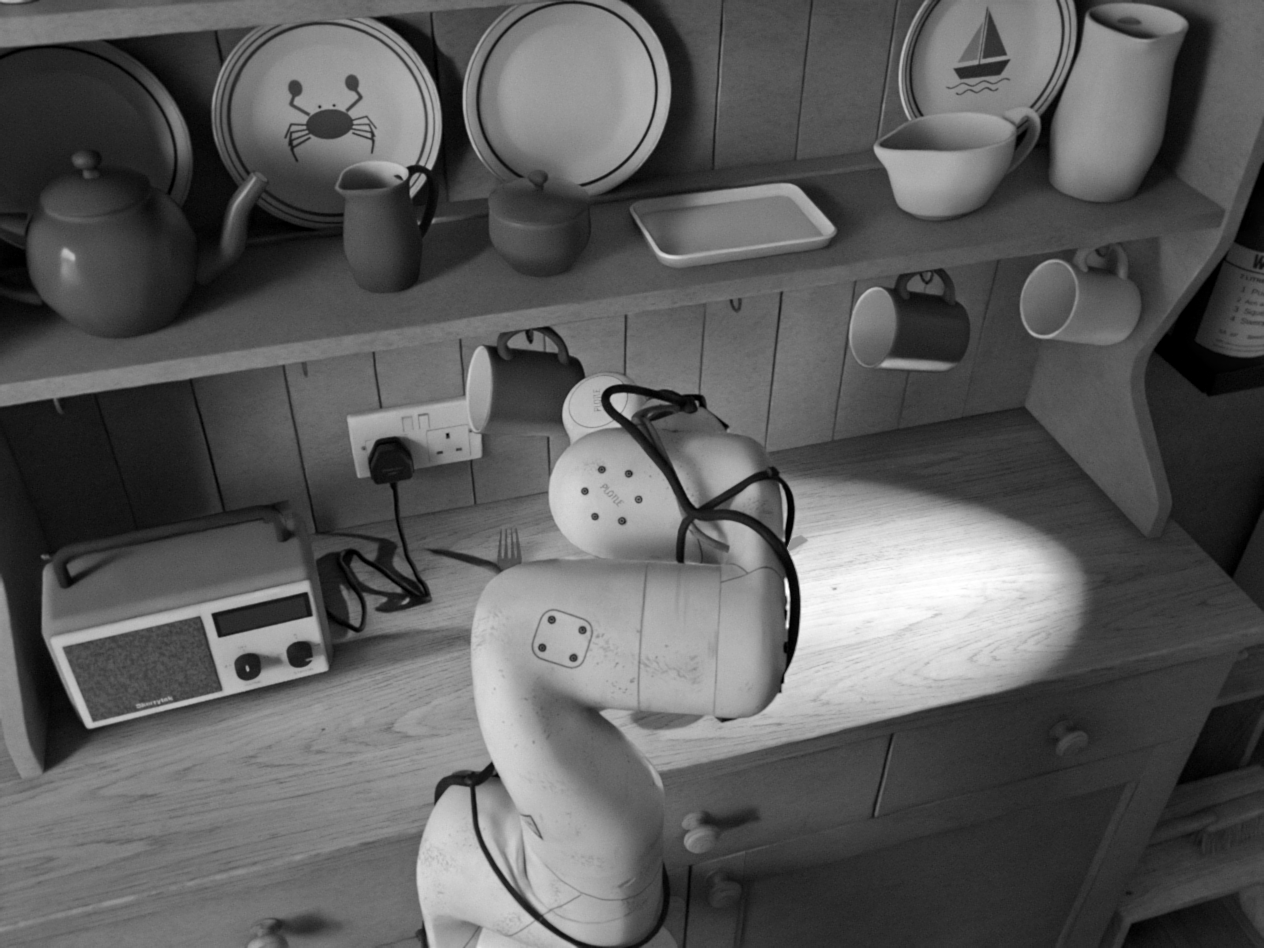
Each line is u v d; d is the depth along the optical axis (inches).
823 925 59.36
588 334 53.85
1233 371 62.43
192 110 43.08
